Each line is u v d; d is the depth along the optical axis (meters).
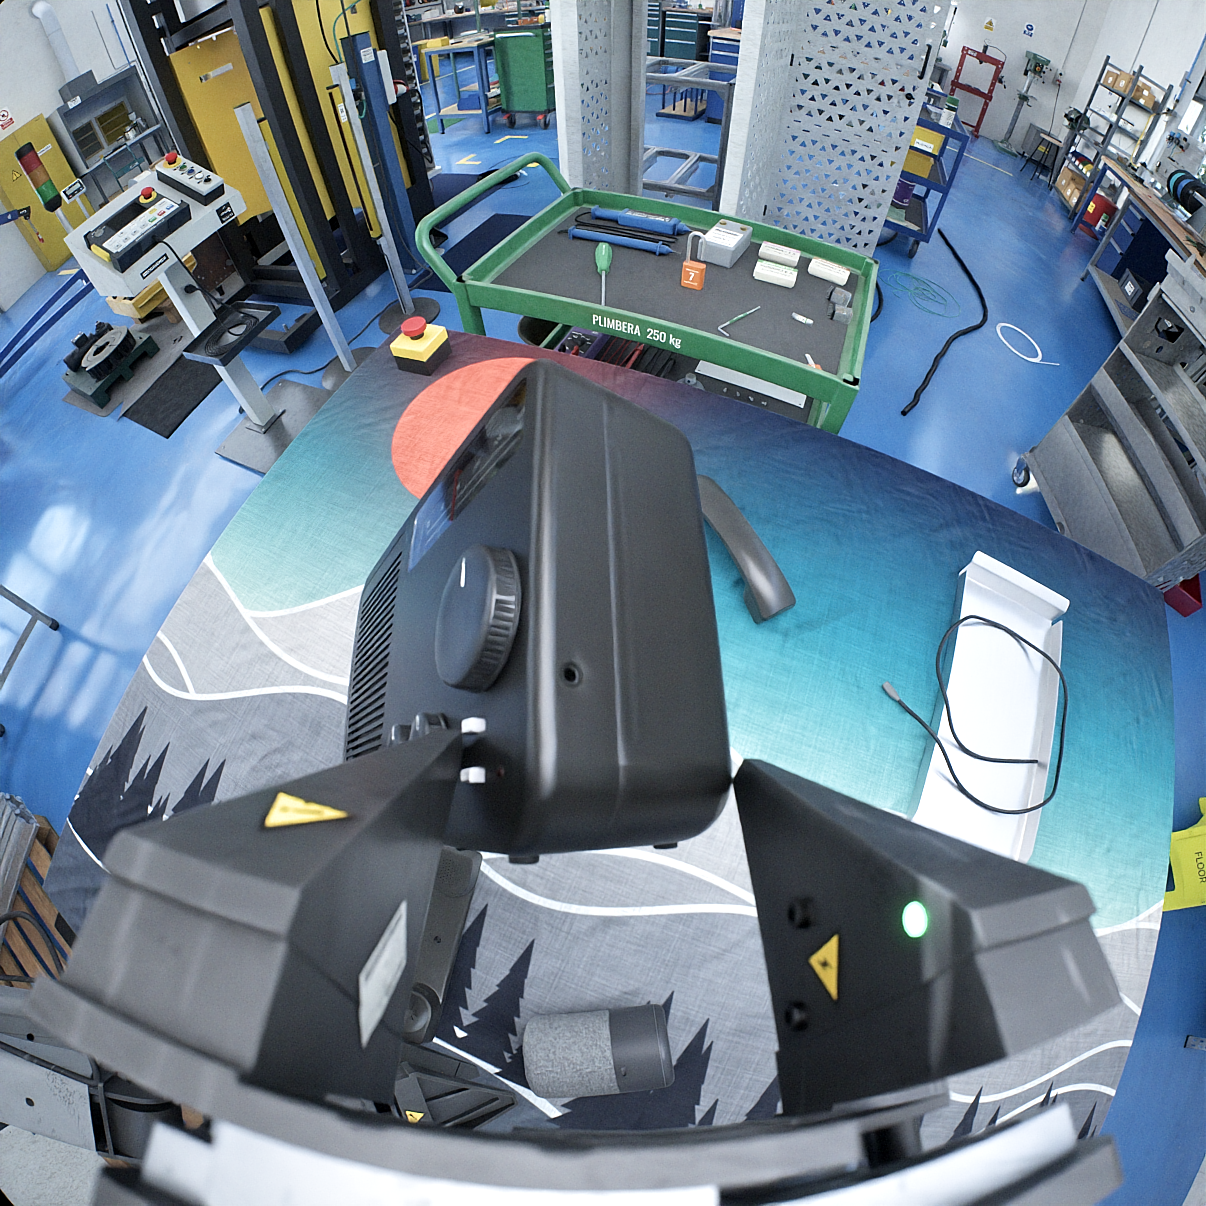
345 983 0.051
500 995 0.416
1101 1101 0.288
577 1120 0.356
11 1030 0.146
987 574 0.587
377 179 1.840
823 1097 0.062
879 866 0.069
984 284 2.413
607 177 2.035
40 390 2.229
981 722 0.526
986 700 0.538
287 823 0.056
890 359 1.987
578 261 0.877
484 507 0.160
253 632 0.582
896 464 0.696
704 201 2.665
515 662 0.120
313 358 2.016
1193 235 1.679
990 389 1.942
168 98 1.165
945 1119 0.325
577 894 0.462
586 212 0.960
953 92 4.400
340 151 1.660
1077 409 1.330
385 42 1.406
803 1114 0.065
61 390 2.177
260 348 2.091
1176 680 1.316
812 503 0.661
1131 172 2.277
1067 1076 0.319
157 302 2.200
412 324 0.723
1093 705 0.528
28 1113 0.093
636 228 0.943
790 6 1.052
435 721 0.147
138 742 0.511
